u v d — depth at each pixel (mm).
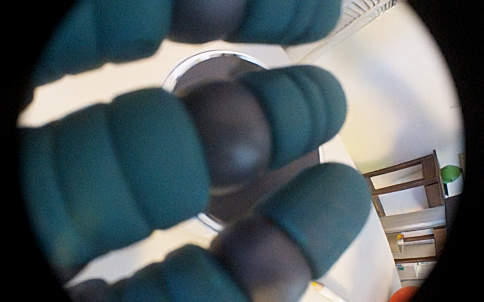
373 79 1110
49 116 75
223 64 93
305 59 886
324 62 1279
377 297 192
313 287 137
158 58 122
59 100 80
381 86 1096
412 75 914
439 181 803
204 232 74
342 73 1236
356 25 733
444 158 961
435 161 899
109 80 99
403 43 855
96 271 70
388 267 227
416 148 1100
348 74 1211
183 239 99
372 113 1231
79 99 87
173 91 74
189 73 81
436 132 946
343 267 164
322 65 1301
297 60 785
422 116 981
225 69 93
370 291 184
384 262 221
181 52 134
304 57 818
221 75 90
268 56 191
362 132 1352
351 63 1157
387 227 698
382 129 1231
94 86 93
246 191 79
